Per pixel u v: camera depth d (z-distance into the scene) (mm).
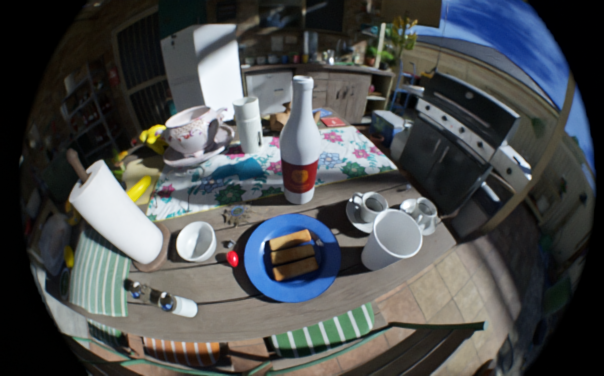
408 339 269
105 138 1297
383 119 1920
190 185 443
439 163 1169
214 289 258
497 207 757
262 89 1603
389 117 1941
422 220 347
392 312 769
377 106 2403
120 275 212
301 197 391
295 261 311
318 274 288
